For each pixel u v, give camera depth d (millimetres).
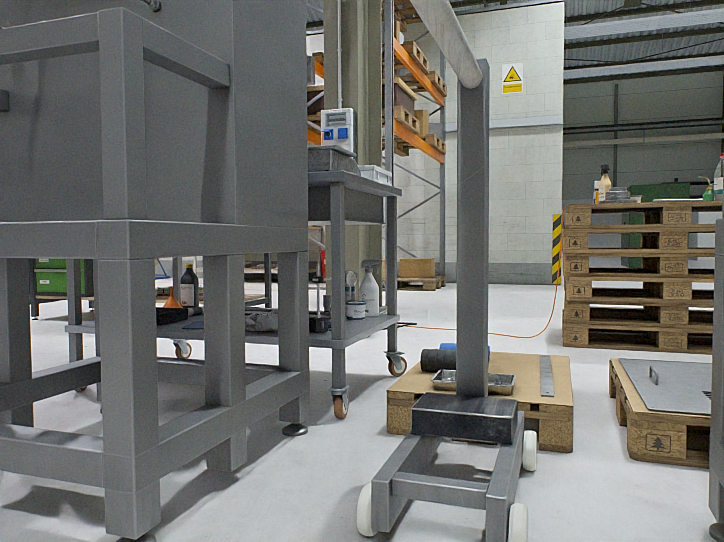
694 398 1787
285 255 1885
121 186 1141
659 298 3317
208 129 1519
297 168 1855
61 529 1296
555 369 2222
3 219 1774
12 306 1749
